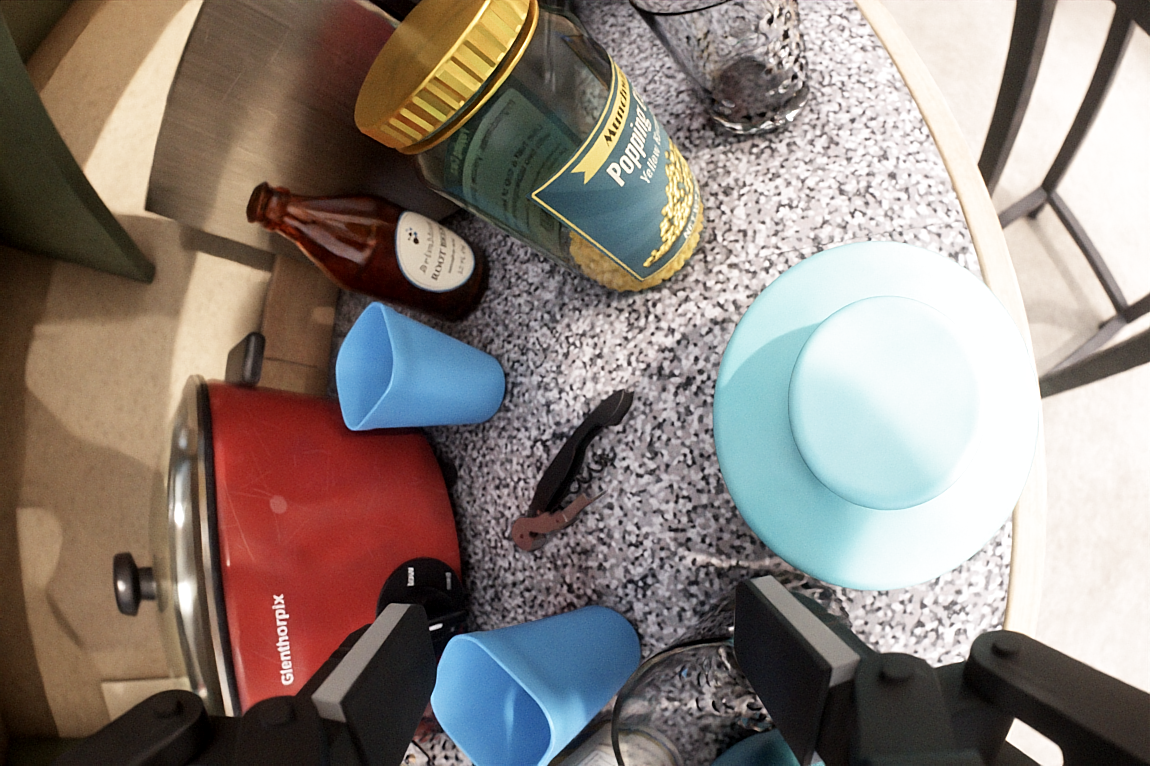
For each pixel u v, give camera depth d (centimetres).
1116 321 41.9
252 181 25.9
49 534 18.8
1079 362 37.3
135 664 22.6
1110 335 43.0
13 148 8.7
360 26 15.5
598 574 23.3
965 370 8.0
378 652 6.0
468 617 28.5
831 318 10.3
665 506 21.8
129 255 25.4
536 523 24.7
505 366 30.0
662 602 20.8
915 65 15.8
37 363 19.9
